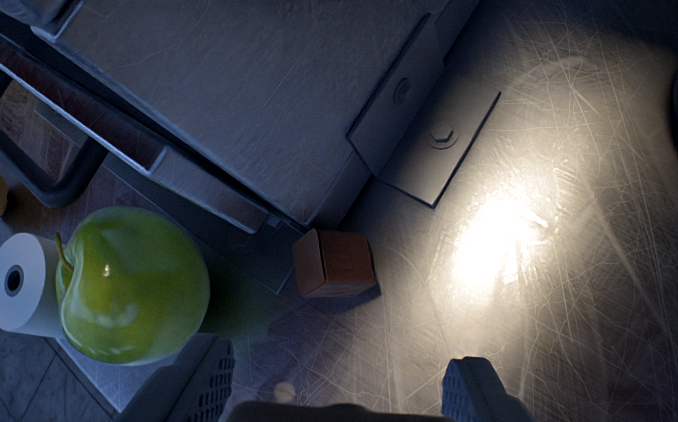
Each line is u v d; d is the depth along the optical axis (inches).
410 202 9.42
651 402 7.01
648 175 8.07
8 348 56.34
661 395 6.99
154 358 8.43
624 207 8.07
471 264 8.70
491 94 9.35
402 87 8.50
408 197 9.46
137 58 4.19
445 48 9.66
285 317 9.55
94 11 3.61
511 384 7.88
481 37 9.96
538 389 7.70
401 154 9.60
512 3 9.96
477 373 4.38
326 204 8.64
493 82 9.58
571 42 9.27
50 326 9.40
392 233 9.36
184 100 4.91
